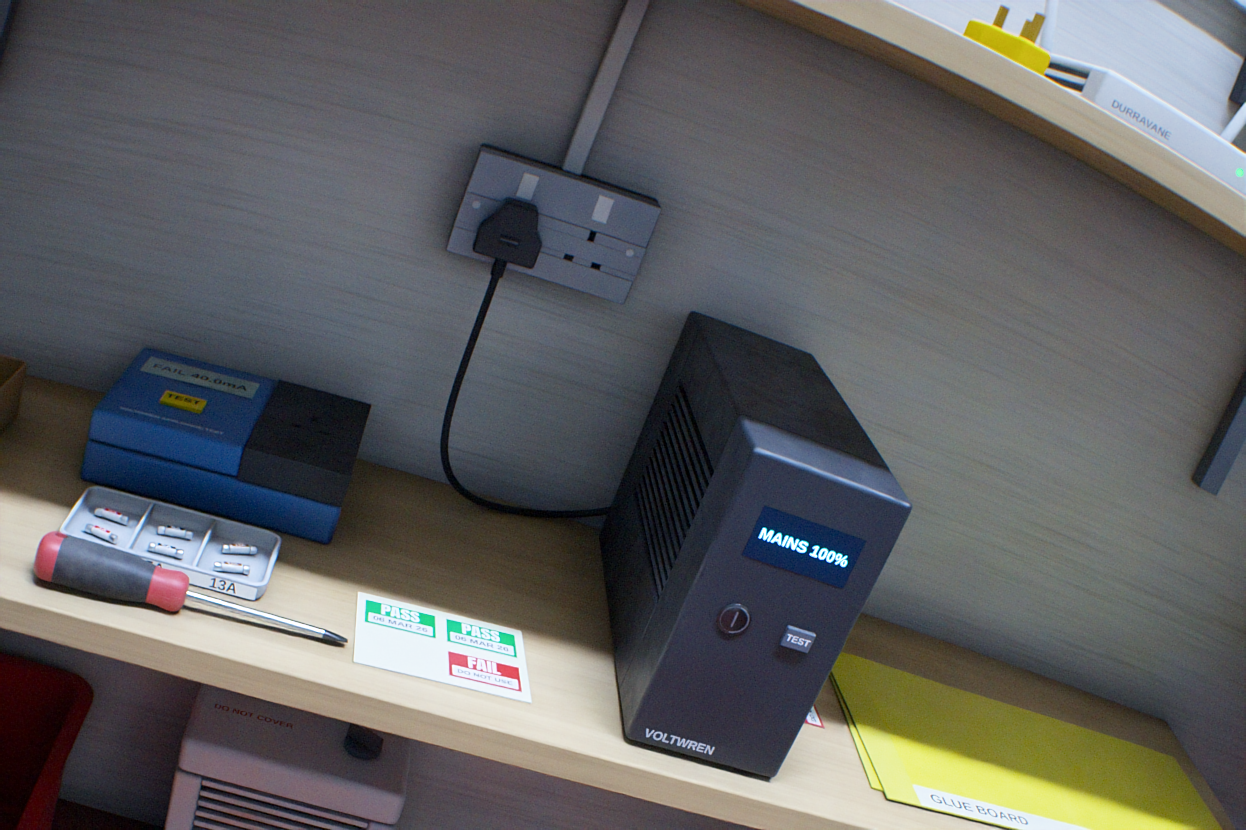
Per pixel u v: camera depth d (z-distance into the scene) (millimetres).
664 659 820
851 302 1016
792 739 858
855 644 1119
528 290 1004
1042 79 593
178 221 950
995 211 968
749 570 786
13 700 1160
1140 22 861
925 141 934
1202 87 891
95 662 1180
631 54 893
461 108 913
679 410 938
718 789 854
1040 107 602
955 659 1177
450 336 1023
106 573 768
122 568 771
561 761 836
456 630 898
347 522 977
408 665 841
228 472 897
